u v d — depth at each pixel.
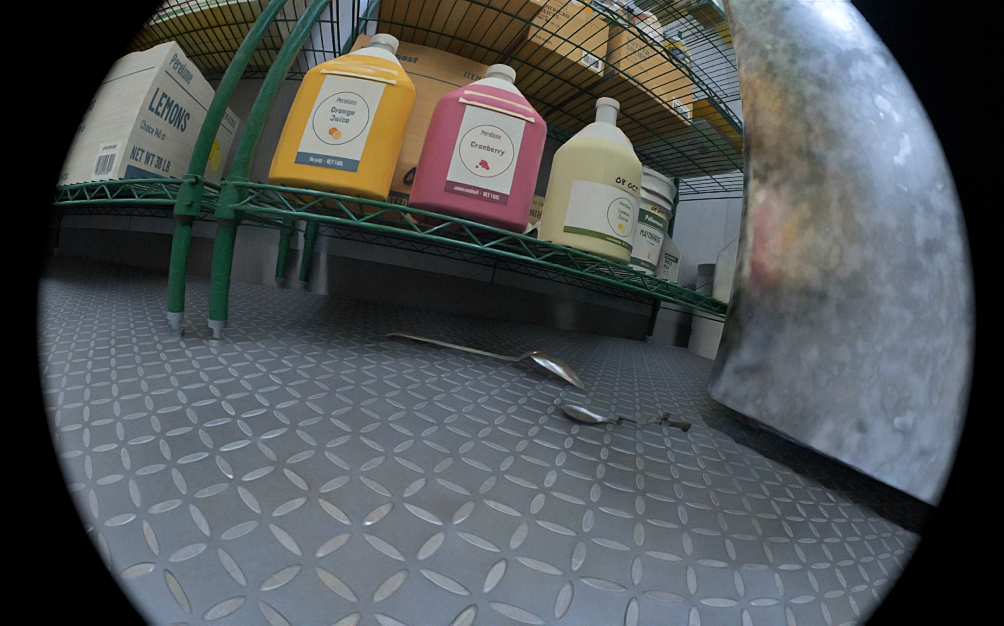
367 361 0.352
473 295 0.922
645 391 0.471
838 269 0.195
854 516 0.119
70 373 0.064
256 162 0.606
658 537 0.145
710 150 0.710
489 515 0.153
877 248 0.147
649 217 0.738
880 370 0.141
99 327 0.144
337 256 0.756
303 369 0.278
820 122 0.186
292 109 0.255
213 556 0.063
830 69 0.140
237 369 0.227
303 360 0.299
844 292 0.188
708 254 1.326
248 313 0.405
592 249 0.435
